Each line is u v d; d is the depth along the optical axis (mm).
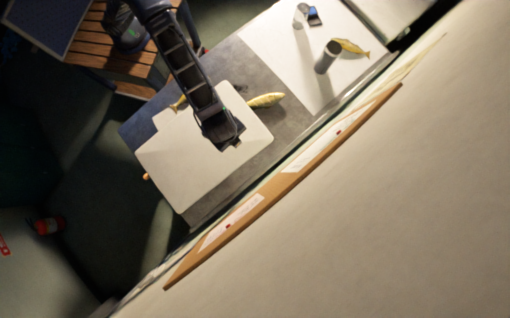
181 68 653
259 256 212
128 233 2038
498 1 225
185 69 657
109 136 2077
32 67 2116
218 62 1239
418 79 321
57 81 2104
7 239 1387
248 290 160
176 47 632
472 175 77
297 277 129
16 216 1634
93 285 1998
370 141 263
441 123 141
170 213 2047
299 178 384
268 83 1233
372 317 64
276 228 255
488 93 106
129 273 2021
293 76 1234
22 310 1104
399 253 81
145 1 572
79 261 2023
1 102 1596
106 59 1252
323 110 1227
